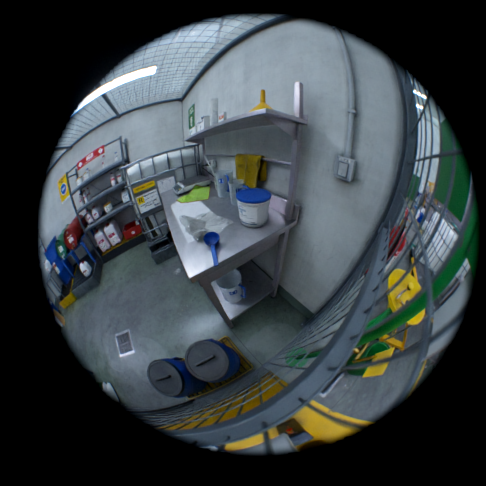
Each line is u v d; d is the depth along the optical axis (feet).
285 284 3.792
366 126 0.928
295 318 3.617
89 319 1.635
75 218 2.396
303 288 3.198
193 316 3.532
